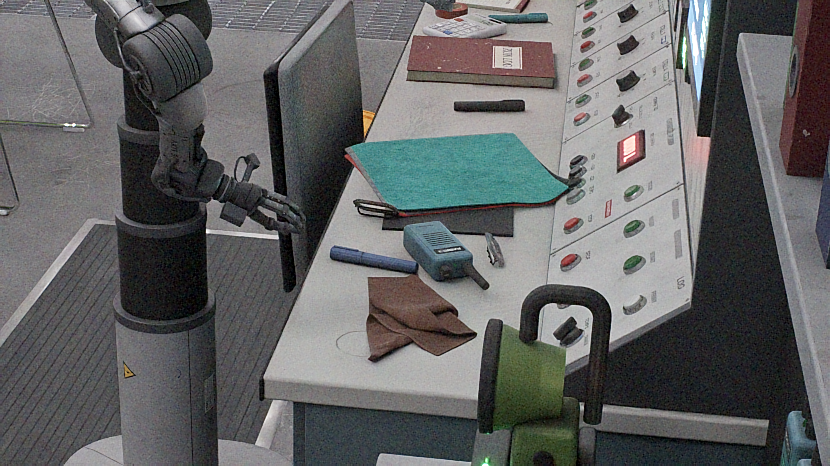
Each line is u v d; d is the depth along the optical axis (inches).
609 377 68.93
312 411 71.65
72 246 150.59
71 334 134.40
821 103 36.43
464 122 102.02
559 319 75.18
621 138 92.43
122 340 89.03
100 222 155.94
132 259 86.51
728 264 65.89
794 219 34.88
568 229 84.09
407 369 71.86
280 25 219.80
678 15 92.11
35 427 120.54
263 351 133.05
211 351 90.56
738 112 62.98
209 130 180.96
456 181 91.36
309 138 98.37
